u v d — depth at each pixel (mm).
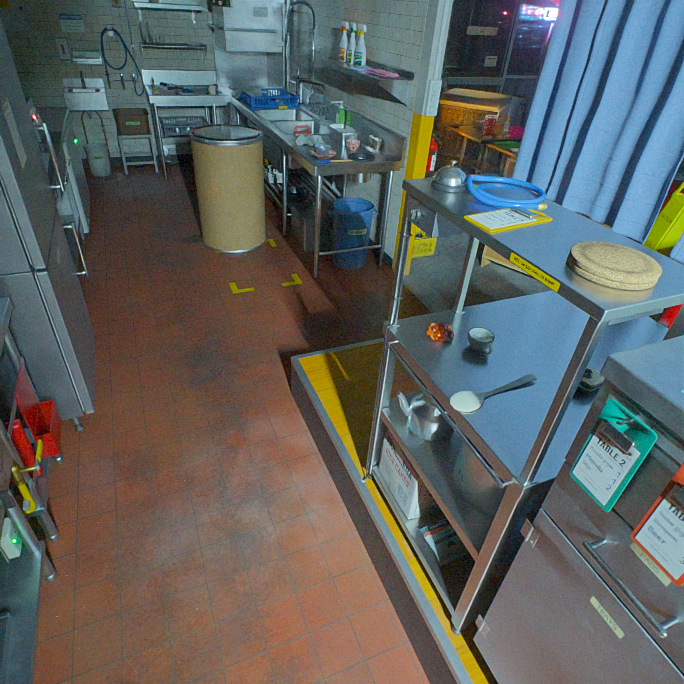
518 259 890
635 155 1831
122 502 2035
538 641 1061
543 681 1071
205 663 1569
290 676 1553
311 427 2376
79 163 4360
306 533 1969
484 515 1324
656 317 3572
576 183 2054
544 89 2112
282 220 4670
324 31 4305
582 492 861
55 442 1855
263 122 4192
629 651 828
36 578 1564
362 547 1933
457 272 3981
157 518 1984
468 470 1306
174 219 4532
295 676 1554
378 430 1716
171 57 5358
